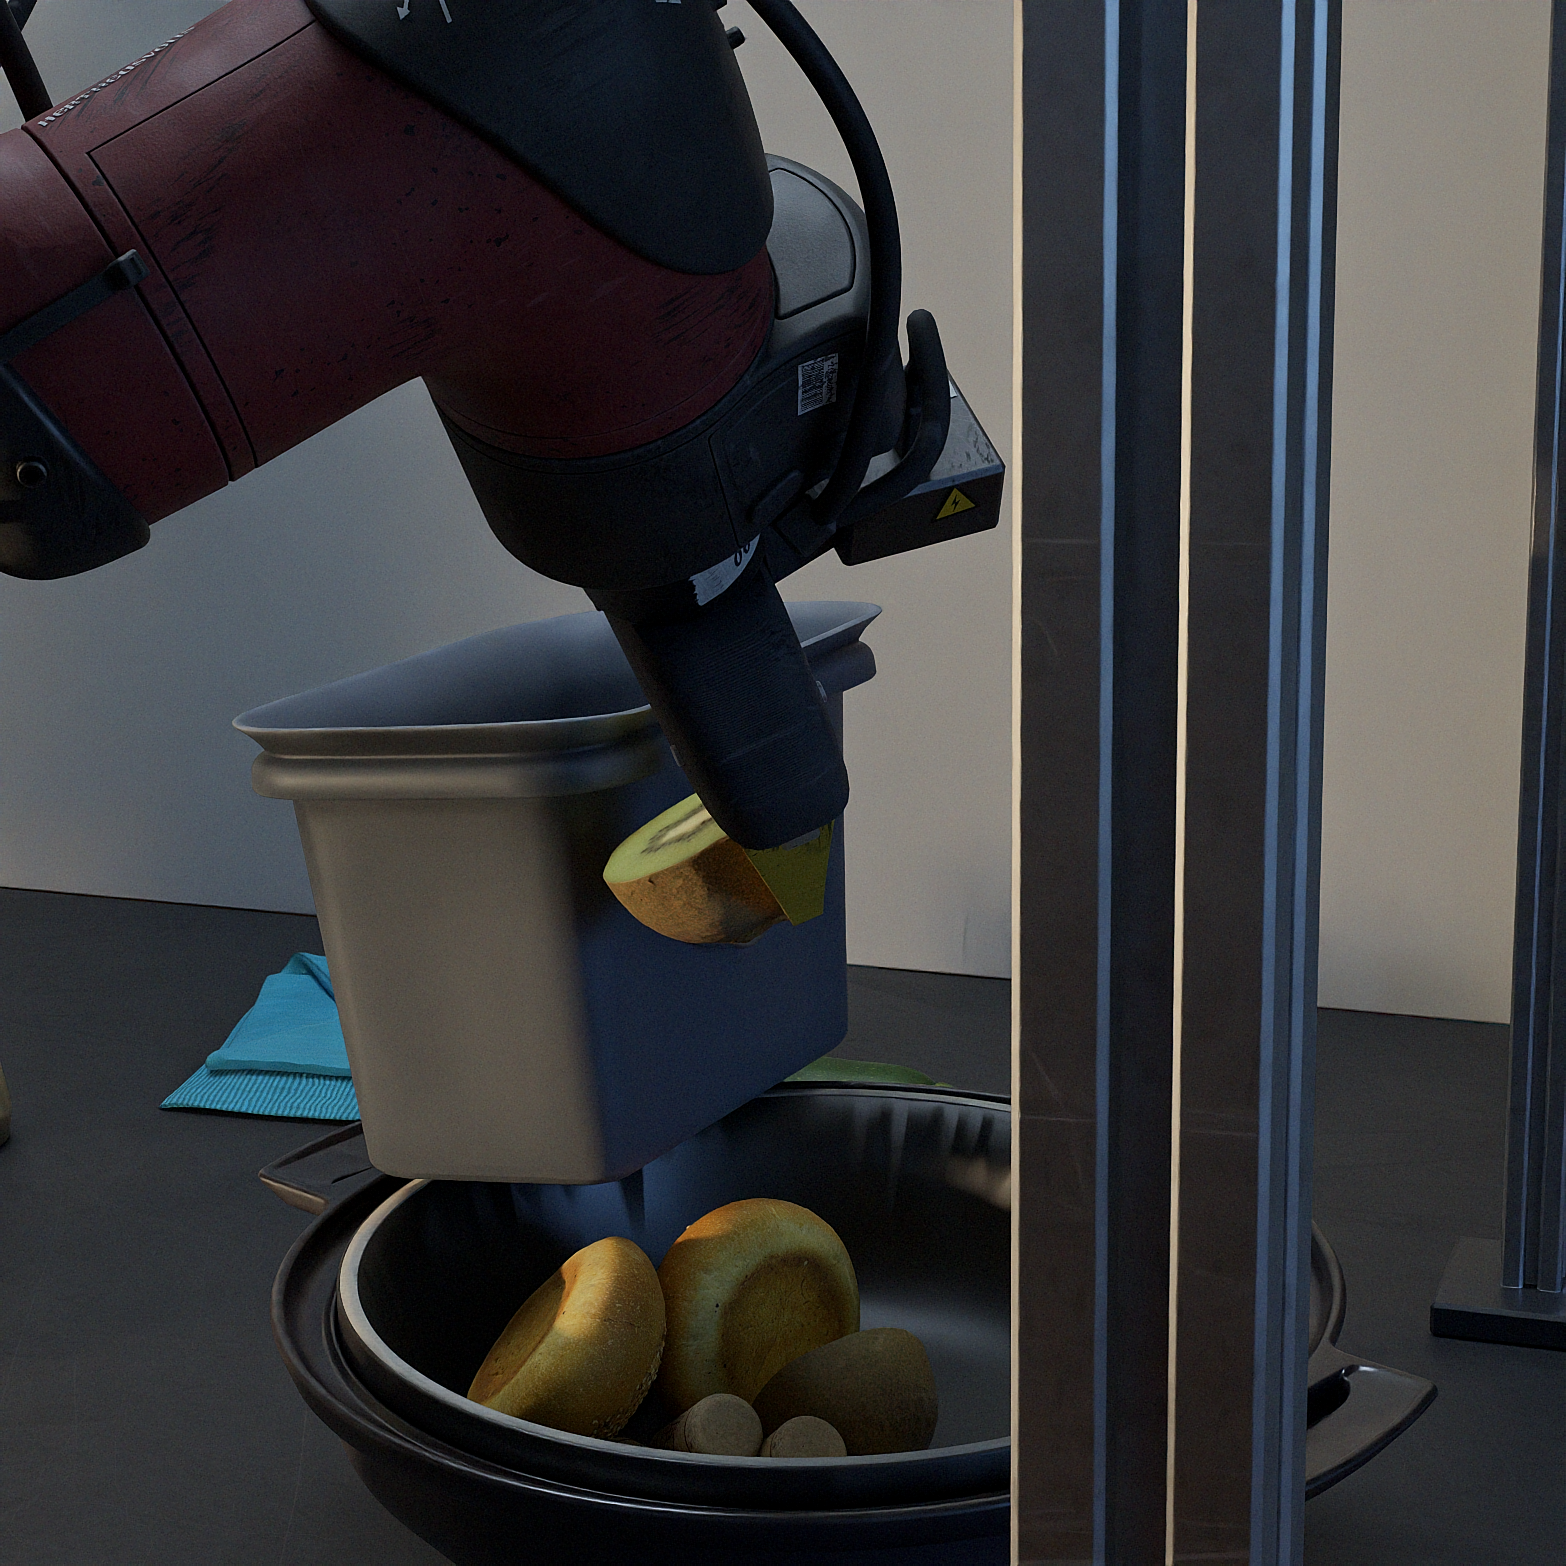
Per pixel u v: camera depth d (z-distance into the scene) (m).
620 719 1.090
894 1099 1.227
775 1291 1.140
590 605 1.672
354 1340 1.065
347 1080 1.537
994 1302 1.207
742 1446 1.088
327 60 0.797
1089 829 0.587
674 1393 1.123
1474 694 1.565
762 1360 1.139
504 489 0.904
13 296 0.782
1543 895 1.287
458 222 0.804
